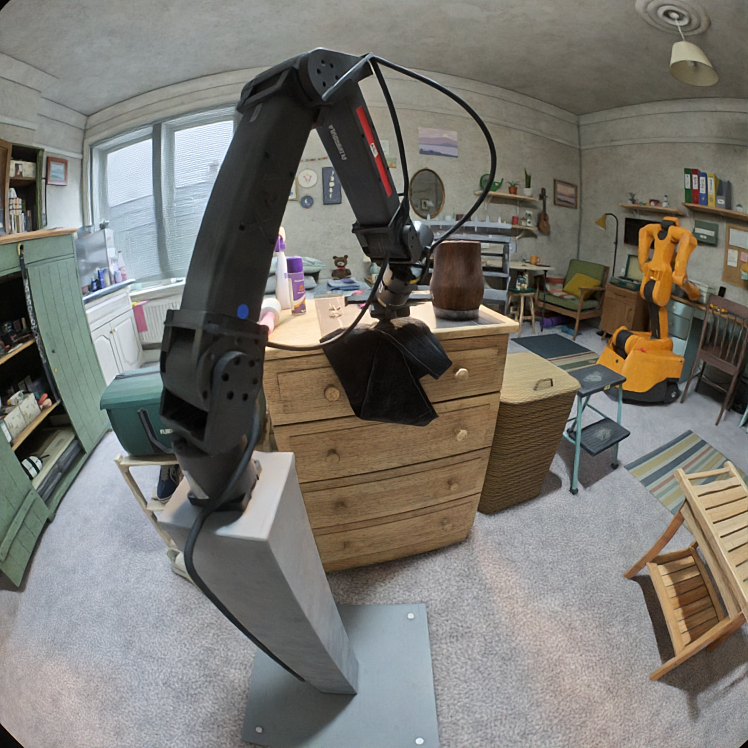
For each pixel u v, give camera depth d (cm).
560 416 98.8
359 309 82.0
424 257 48.7
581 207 321.5
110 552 83.6
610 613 63.8
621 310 260.8
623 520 97.8
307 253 279.2
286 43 154.3
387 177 35.1
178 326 19.0
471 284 66.5
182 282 260.7
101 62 84.8
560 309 308.2
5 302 91.6
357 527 85.9
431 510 90.5
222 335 19.3
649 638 49.0
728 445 117.6
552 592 78.0
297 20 125.1
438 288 69.1
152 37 89.8
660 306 162.7
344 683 45.1
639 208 231.7
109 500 109.3
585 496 114.8
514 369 108.9
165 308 251.3
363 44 169.5
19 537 56.1
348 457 73.9
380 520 86.8
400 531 90.9
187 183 223.5
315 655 33.7
